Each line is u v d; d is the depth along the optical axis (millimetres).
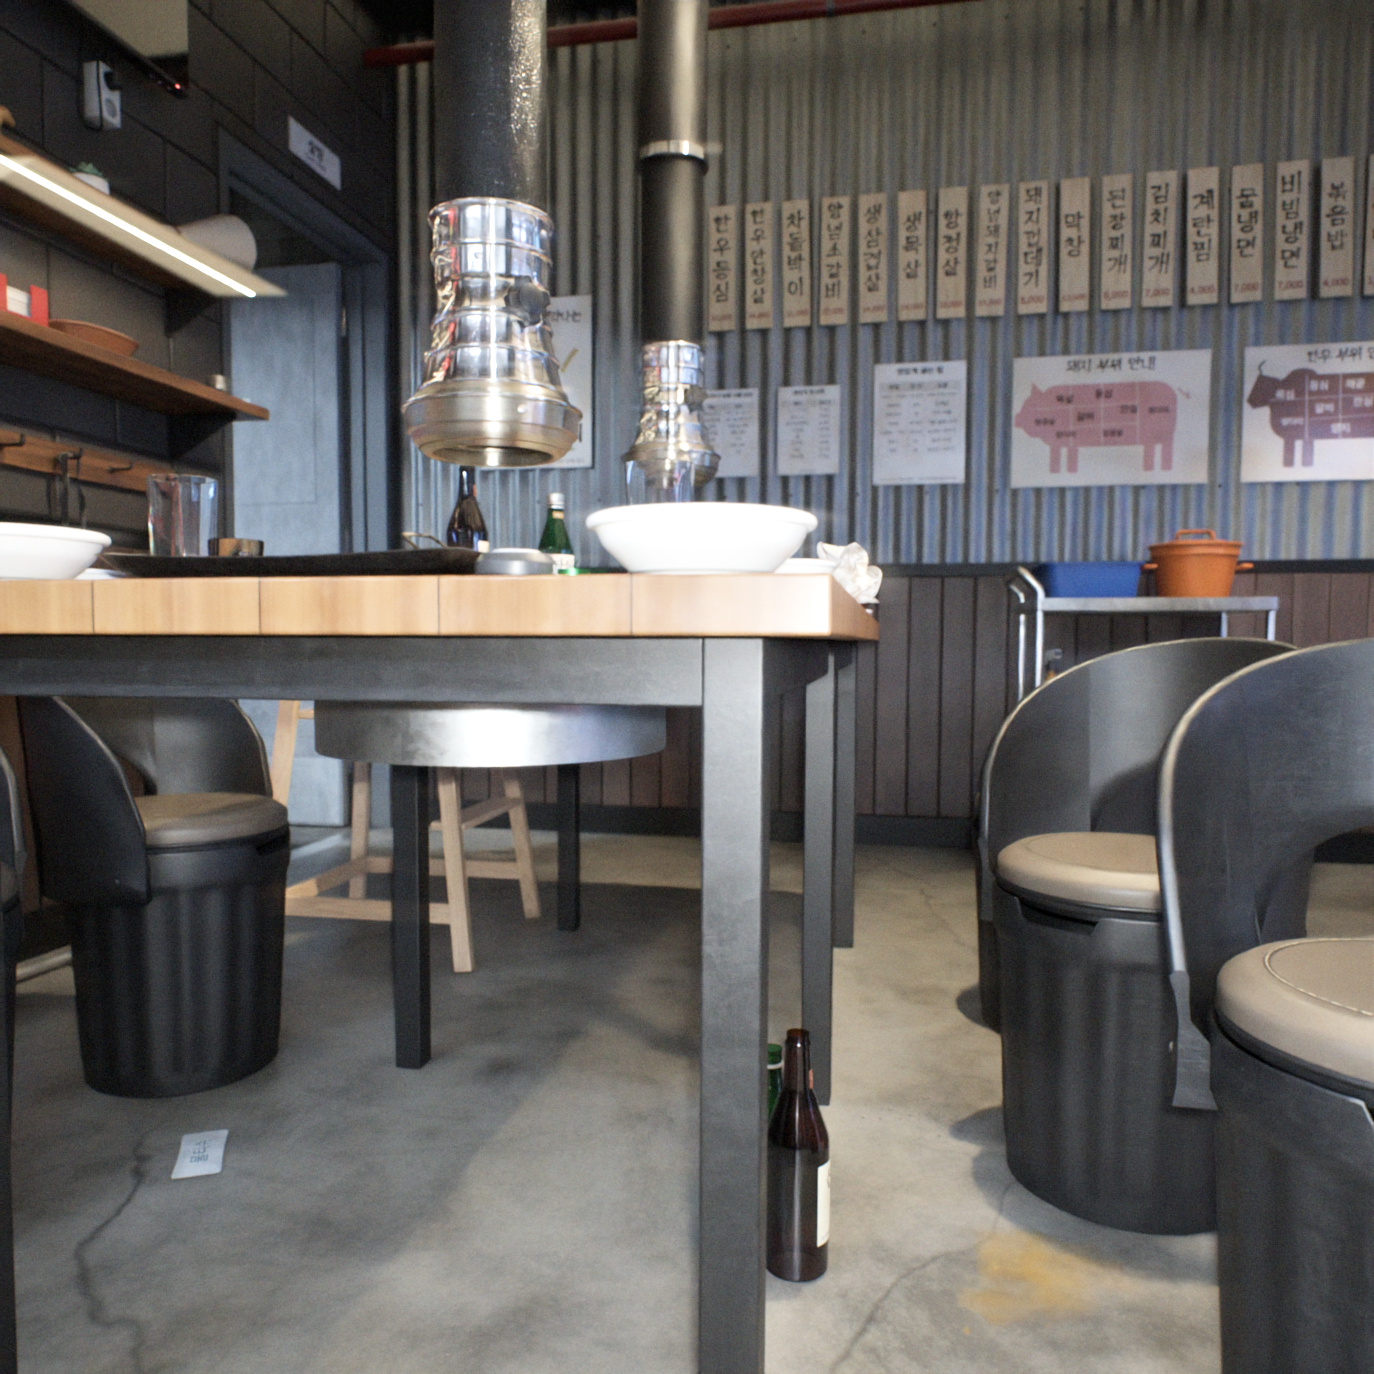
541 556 737
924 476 3601
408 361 3965
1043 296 3490
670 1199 1341
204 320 2889
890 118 3569
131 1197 1341
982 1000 1981
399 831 1727
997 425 3550
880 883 3108
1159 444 3449
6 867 1290
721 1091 759
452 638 788
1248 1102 824
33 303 2097
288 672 816
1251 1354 847
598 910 2783
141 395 2525
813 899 1599
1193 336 3421
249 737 1934
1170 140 3408
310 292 3890
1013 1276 1181
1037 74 3477
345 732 1056
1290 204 3332
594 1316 1108
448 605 729
